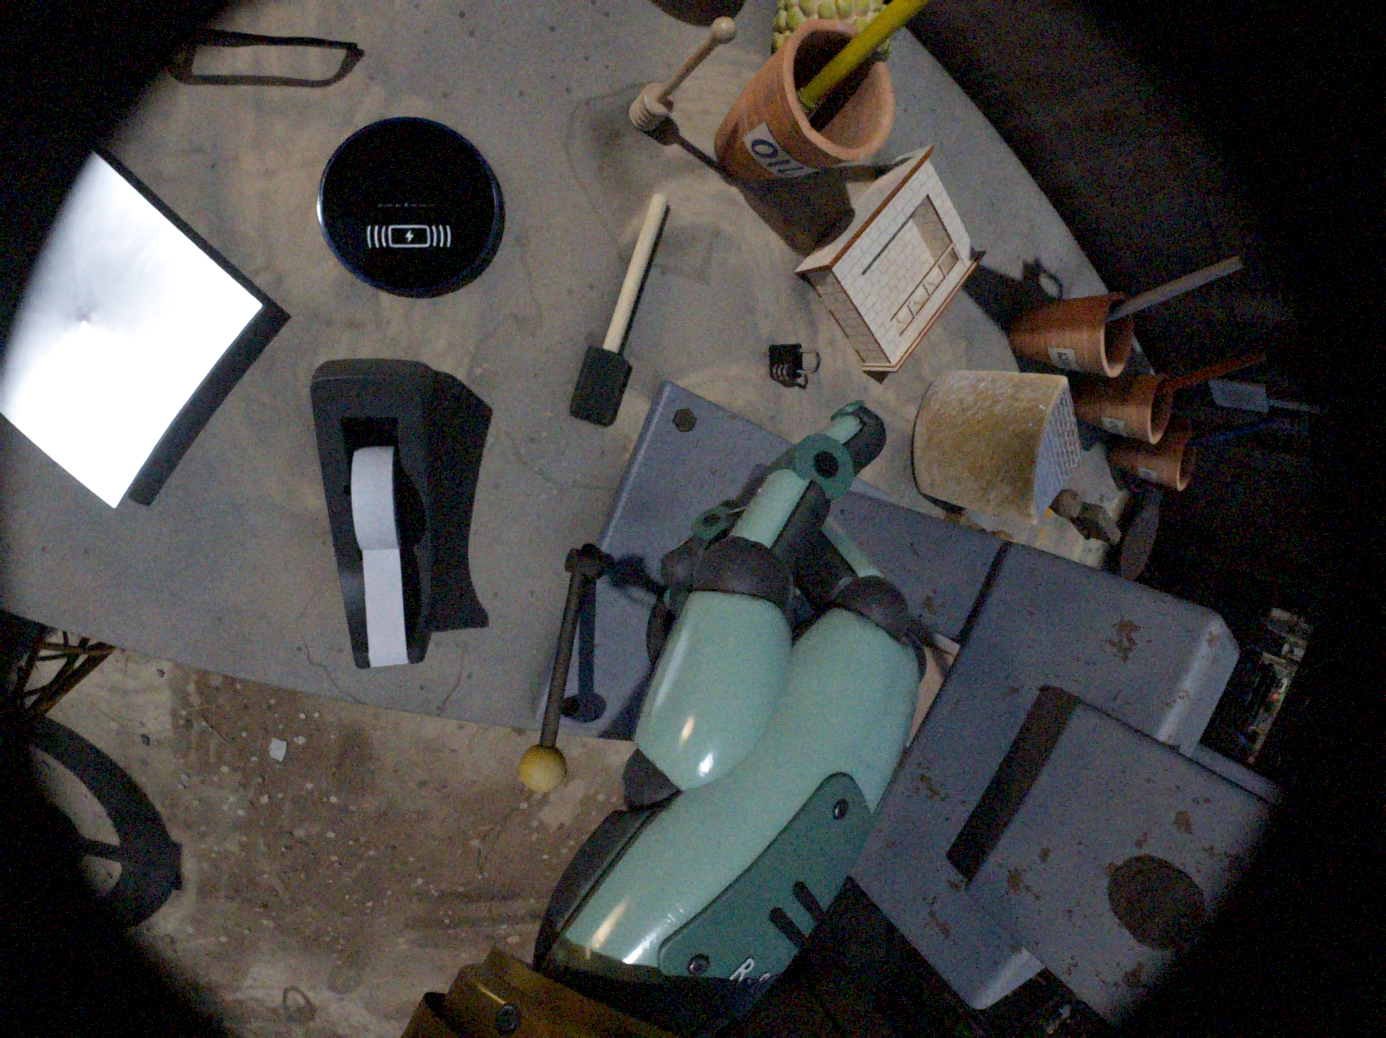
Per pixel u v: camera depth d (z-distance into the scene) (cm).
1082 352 40.3
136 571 24.4
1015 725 17.1
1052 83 34.3
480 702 35.6
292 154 22.4
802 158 25.6
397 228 25.2
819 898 7.3
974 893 15.1
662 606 36.7
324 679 30.7
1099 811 12.9
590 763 145.0
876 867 19.7
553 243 29.4
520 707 37.0
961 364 45.8
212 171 21.0
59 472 21.3
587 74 27.1
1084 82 32.3
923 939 16.8
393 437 27.2
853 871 20.5
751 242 34.3
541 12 24.9
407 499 26.2
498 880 143.7
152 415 21.8
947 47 36.3
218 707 99.8
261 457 26.1
